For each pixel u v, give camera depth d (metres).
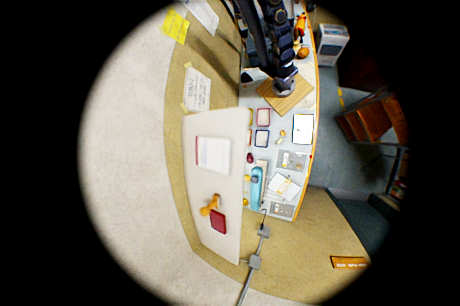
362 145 0.895
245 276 0.301
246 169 0.765
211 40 0.326
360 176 0.947
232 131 0.226
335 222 0.586
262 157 0.691
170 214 0.299
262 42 0.245
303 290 0.196
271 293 0.212
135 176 0.190
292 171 0.613
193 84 0.327
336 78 0.895
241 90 0.672
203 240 0.424
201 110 0.401
